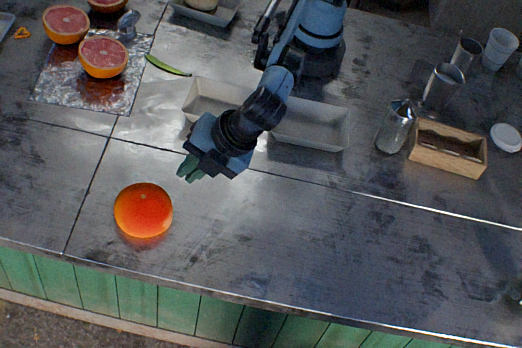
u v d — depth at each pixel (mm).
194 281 1041
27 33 1348
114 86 1288
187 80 1333
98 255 1040
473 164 1259
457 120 1399
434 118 1389
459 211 1231
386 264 1124
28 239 1034
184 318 1748
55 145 1168
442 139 1340
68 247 1039
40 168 1130
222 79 1352
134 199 1060
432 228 1193
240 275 1063
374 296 1079
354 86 1409
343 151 1279
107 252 1047
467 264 1153
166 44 1395
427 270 1130
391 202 1217
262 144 1255
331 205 1188
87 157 1164
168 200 1094
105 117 1232
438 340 1067
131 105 1263
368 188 1229
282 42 899
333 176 1233
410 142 1305
